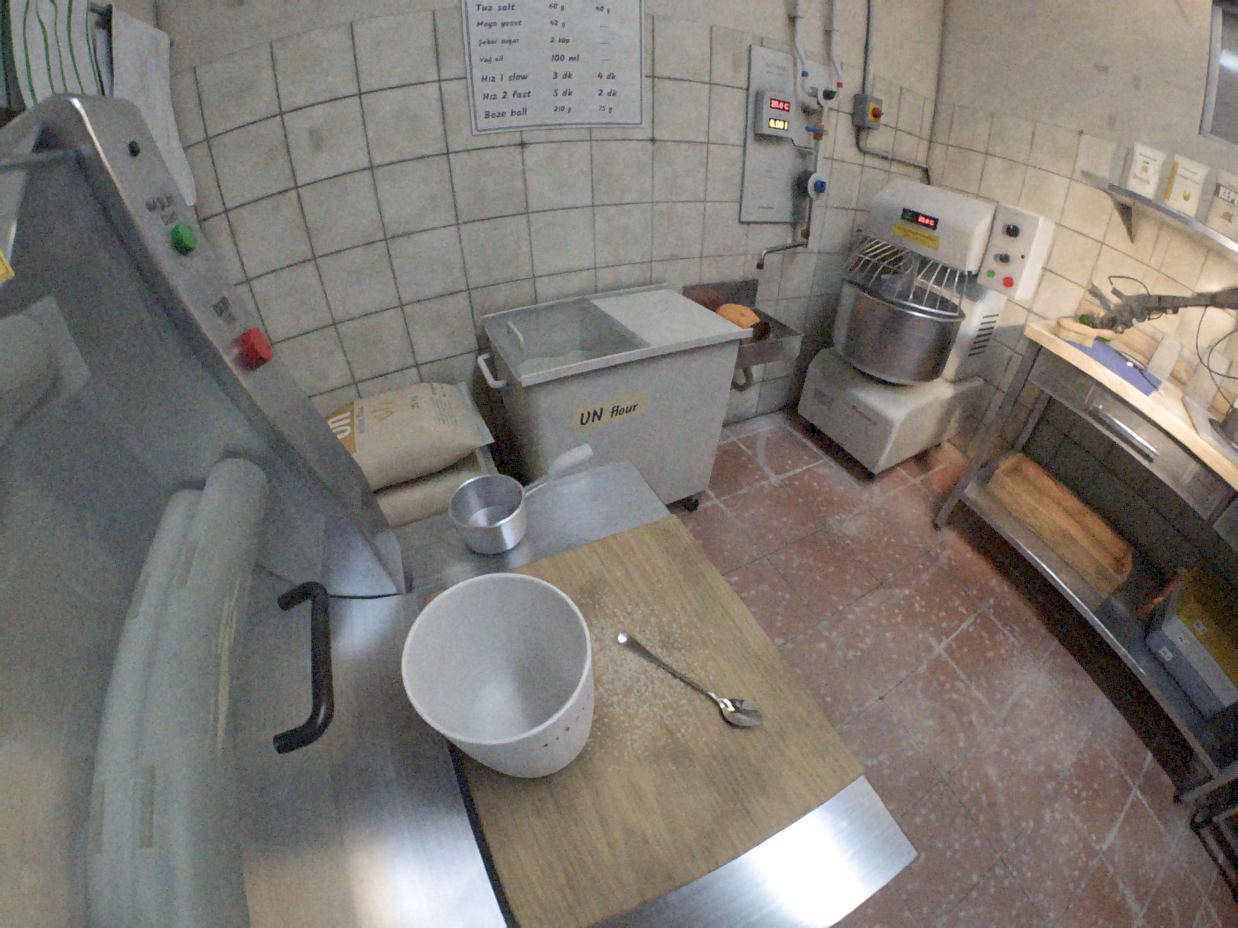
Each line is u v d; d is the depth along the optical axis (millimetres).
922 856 688
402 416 1069
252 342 285
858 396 1556
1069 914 420
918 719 965
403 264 1069
